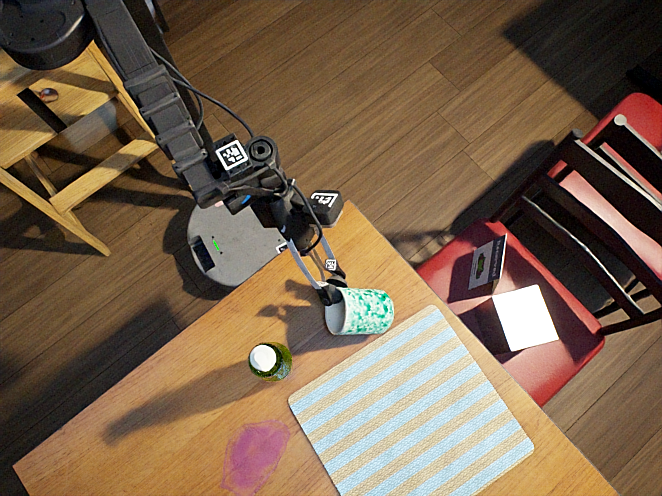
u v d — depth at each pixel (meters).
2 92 1.062
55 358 1.609
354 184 1.774
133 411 0.853
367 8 1.996
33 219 1.750
